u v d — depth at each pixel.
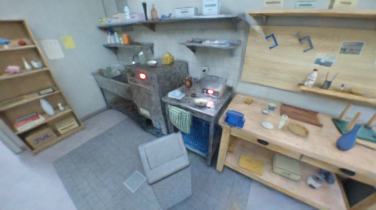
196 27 1.488
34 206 1.126
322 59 0.993
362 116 1.001
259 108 1.262
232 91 1.575
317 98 1.145
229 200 1.252
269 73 1.270
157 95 1.454
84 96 2.328
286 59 1.138
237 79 1.503
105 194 1.288
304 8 0.820
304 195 1.056
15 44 1.445
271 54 1.188
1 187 1.246
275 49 1.152
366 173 0.652
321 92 1.007
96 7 2.124
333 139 0.868
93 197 1.254
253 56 1.282
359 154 0.739
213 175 1.494
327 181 1.138
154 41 1.929
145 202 1.238
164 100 1.427
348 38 0.853
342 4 0.706
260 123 1.057
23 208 1.098
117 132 2.143
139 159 1.687
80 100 2.285
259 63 1.281
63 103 2.060
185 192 1.197
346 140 0.736
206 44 1.252
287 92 1.270
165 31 1.738
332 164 0.794
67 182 1.373
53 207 1.139
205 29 1.442
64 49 1.908
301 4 0.819
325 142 0.848
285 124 1.038
